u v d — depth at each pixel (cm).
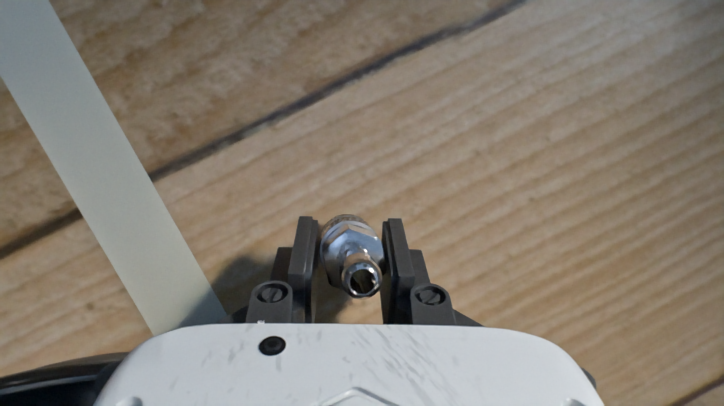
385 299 15.6
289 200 19.9
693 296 22.0
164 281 19.6
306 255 14.6
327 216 20.1
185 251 19.6
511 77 20.4
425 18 19.9
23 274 19.1
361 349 9.4
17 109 18.7
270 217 19.9
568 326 21.5
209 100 19.3
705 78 21.3
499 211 20.8
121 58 18.9
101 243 19.3
